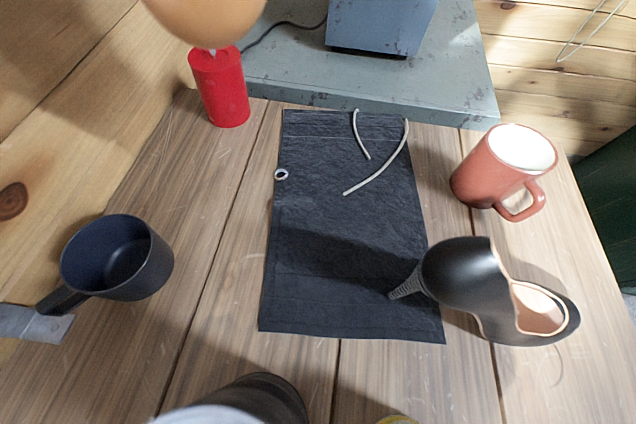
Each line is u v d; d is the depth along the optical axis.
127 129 0.385
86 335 0.288
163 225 0.353
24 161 0.264
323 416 0.263
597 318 0.319
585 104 0.994
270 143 0.429
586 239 0.369
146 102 0.414
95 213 0.355
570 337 0.308
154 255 0.272
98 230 0.288
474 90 0.529
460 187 0.375
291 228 0.353
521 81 0.956
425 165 0.420
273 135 0.437
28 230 0.279
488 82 0.542
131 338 0.288
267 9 0.645
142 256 0.324
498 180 0.325
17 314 0.276
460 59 0.577
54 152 0.290
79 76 0.304
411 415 0.266
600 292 0.334
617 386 0.287
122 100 0.368
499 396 0.279
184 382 0.271
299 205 0.366
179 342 0.288
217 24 0.124
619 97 0.955
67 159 0.306
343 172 0.401
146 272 0.266
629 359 0.300
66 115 0.296
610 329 0.314
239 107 0.417
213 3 0.116
